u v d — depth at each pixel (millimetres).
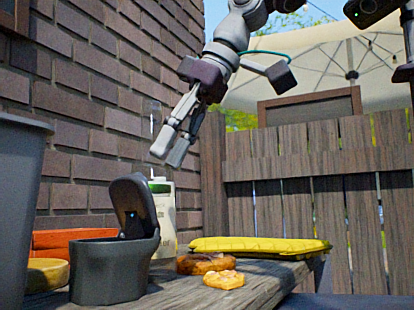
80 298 358
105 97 1088
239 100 4279
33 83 867
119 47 1181
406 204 1341
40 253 579
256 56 3265
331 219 1442
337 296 518
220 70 406
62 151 930
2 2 783
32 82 866
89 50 1049
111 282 355
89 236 640
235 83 3859
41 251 580
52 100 908
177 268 486
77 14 1016
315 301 494
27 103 839
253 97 4292
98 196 1027
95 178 1019
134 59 1245
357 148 1393
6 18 784
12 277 279
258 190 1576
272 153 1568
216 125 1619
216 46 413
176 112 399
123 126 1155
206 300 361
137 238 404
